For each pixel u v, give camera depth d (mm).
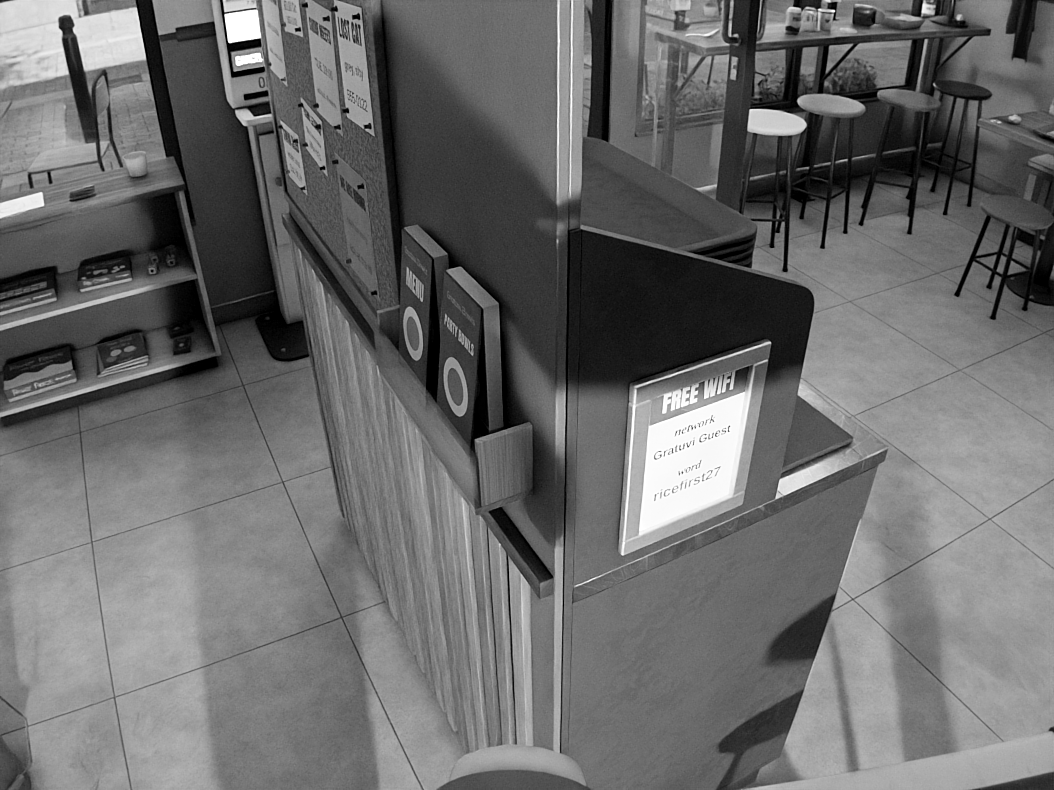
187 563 2249
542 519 950
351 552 2296
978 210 4357
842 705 1866
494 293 889
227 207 3109
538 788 408
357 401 1665
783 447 1063
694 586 1131
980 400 2873
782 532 1175
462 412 955
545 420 861
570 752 1212
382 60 993
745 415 970
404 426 1368
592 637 1073
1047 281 3527
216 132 2943
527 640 1114
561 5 614
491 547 1113
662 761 1391
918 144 3843
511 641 1200
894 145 4771
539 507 948
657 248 787
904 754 1746
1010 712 1815
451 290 924
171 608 2112
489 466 896
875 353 3133
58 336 2980
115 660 1962
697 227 1026
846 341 3205
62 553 2264
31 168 3731
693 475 989
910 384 2959
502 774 414
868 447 1207
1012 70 4186
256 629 2064
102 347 2997
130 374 2898
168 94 2805
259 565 2249
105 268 2791
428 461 1284
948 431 2726
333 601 2148
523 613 1078
